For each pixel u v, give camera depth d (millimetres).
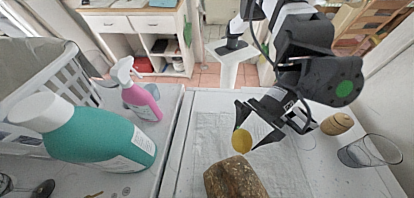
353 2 1484
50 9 1466
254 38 266
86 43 1830
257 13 387
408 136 402
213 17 2863
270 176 381
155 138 464
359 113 545
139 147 326
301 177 377
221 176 321
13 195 373
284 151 420
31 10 1337
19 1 1284
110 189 377
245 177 308
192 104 563
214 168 341
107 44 1627
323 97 179
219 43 783
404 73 418
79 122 233
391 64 451
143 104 403
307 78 205
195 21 1682
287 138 445
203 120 494
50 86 471
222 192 290
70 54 363
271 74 1641
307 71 209
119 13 1284
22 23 1363
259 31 1761
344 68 167
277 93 251
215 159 411
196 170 394
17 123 181
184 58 1653
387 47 451
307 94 208
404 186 404
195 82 1924
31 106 194
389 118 449
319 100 191
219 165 345
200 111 519
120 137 272
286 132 458
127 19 1306
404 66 419
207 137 454
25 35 1655
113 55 1701
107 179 392
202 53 1898
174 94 583
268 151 421
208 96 563
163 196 364
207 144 440
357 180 371
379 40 1616
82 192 374
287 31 224
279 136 222
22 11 1318
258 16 399
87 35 1880
